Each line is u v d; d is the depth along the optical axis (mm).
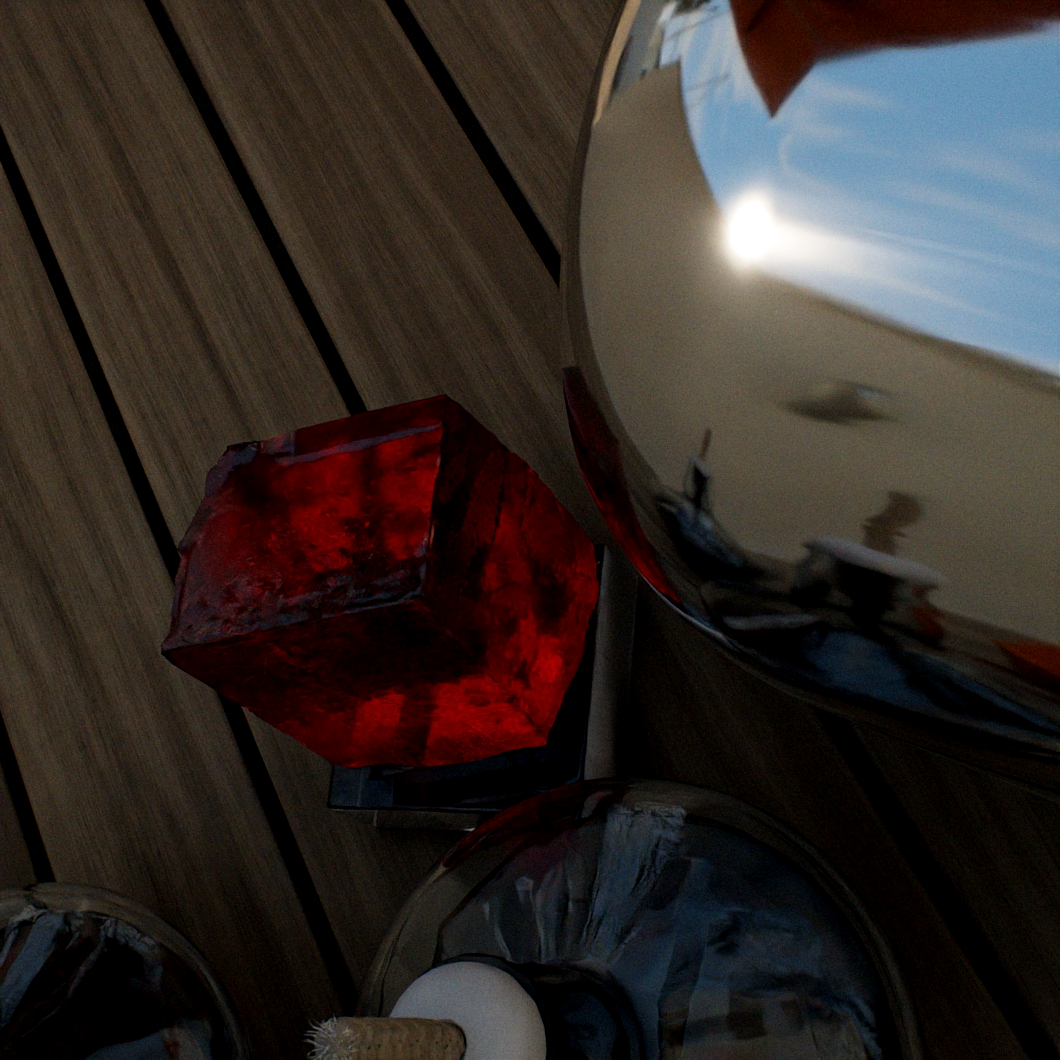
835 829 293
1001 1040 272
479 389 353
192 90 416
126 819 351
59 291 411
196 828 344
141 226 406
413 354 363
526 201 366
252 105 405
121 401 390
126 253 405
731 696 309
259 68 408
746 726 306
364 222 380
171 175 408
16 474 395
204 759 349
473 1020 199
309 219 387
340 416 364
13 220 424
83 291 406
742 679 309
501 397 350
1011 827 282
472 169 373
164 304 395
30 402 401
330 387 368
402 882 322
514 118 373
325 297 377
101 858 350
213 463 374
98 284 405
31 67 440
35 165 427
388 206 379
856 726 298
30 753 367
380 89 391
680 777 307
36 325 409
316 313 378
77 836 355
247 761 346
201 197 402
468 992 201
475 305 360
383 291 371
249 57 411
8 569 386
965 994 276
